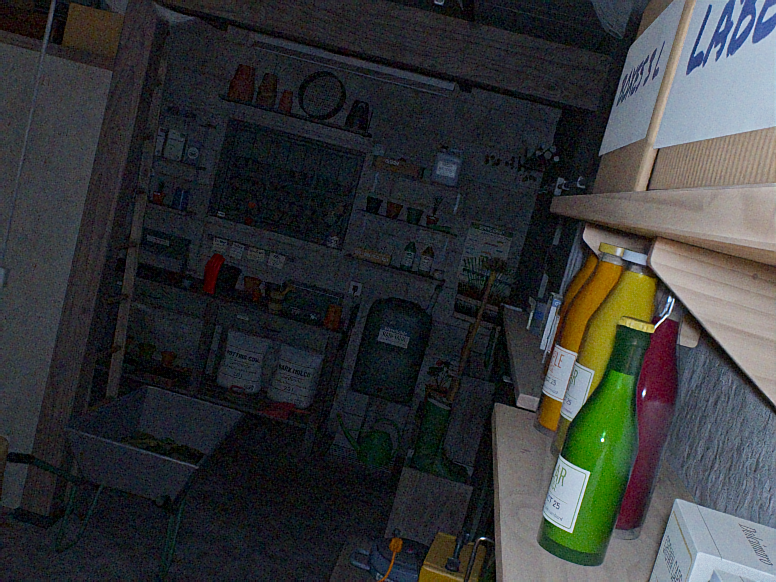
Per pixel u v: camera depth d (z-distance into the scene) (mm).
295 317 5753
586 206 790
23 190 3828
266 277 6215
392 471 5660
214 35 6107
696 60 486
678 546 547
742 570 497
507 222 6023
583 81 3483
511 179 5991
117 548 3917
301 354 6019
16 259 3863
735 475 928
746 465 905
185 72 6155
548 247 3831
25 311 3883
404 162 5829
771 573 496
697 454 1072
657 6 752
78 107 3764
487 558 3026
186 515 4427
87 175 3791
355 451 5865
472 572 2001
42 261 3851
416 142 6034
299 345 5681
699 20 503
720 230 334
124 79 3689
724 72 426
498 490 881
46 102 3777
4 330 3903
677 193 427
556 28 4104
